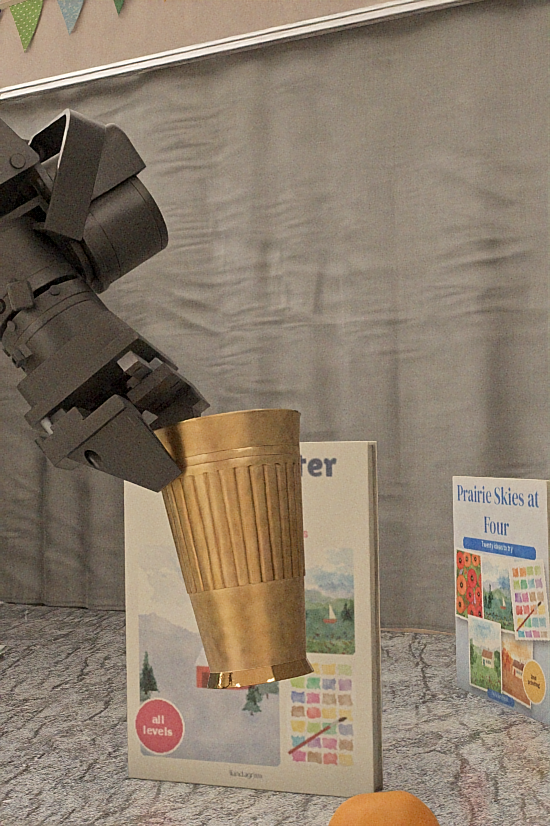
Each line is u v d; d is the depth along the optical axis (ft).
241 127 5.751
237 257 5.745
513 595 3.652
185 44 8.630
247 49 5.681
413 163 5.343
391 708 3.724
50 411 1.821
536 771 2.982
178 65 5.964
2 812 2.719
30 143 2.131
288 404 5.630
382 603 5.342
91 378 1.827
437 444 5.239
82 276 2.055
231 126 5.794
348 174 5.456
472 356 5.107
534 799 2.749
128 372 1.862
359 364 5.416
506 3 5.117
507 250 5.097
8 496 6.476
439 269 5.242
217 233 5.874
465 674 3.965
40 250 1.968
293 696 2.841
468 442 5.109
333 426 5.535
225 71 5.832
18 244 1.954
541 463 5.026
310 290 5.558
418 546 5.315
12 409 6.483
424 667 4.391
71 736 3.430
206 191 5.911
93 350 1.859
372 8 5.294
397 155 5.381
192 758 2.928
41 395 1.859
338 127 5.502
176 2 8.677
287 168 5.623
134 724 2.986
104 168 2.005
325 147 5.560
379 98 5.410
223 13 8.472
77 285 1.969
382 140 5.402
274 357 5.679
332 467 2.822
